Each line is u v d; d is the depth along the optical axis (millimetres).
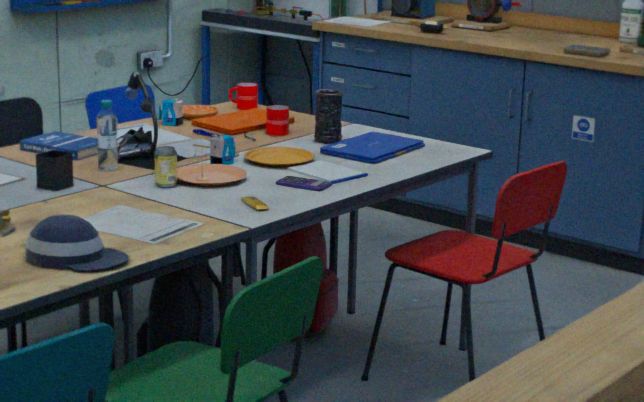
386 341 4289
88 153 3839
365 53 5711
